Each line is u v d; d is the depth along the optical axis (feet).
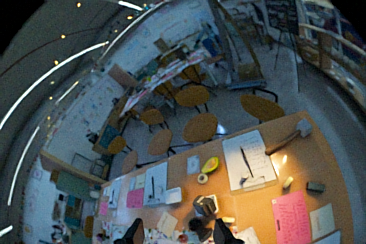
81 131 9.971
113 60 17.441
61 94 11.099
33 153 8.228
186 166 2.603
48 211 8.832
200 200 1.726
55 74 5.689
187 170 2.537
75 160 8.774
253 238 1.362
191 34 14.429
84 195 8.108
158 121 4.798
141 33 13.616
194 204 1.707
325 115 2.815
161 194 2.615
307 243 0.866
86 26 3.678
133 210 2.934
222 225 0.384
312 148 1.315
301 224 1.050
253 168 1.806
